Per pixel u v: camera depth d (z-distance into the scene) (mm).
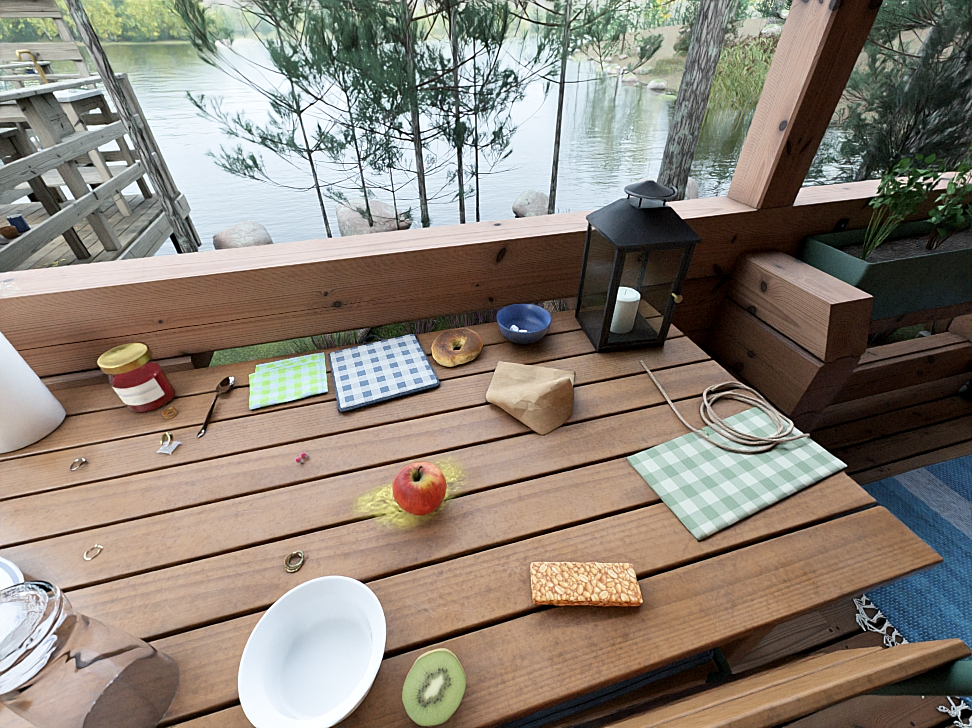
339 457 625
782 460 609
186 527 538
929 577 1175
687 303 1087
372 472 603
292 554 507
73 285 703
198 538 526
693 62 3422
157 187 2732
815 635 1071
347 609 444
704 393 717
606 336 799
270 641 404
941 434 1597
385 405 712
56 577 490
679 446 632
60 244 3156
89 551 514
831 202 1011
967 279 1051
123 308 728
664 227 693
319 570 493
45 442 654
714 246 997
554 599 453
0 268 2051
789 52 837
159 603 466
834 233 1061
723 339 1131
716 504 553
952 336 1696
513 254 867
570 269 927
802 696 300
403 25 2754
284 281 775
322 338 2122
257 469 609
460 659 422
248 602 466
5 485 591
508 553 507
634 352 823
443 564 498
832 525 532
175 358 816
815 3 777
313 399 725
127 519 551
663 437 650
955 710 948
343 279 802
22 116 3091
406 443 645
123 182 3230
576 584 464
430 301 881
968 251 983
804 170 937
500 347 840
